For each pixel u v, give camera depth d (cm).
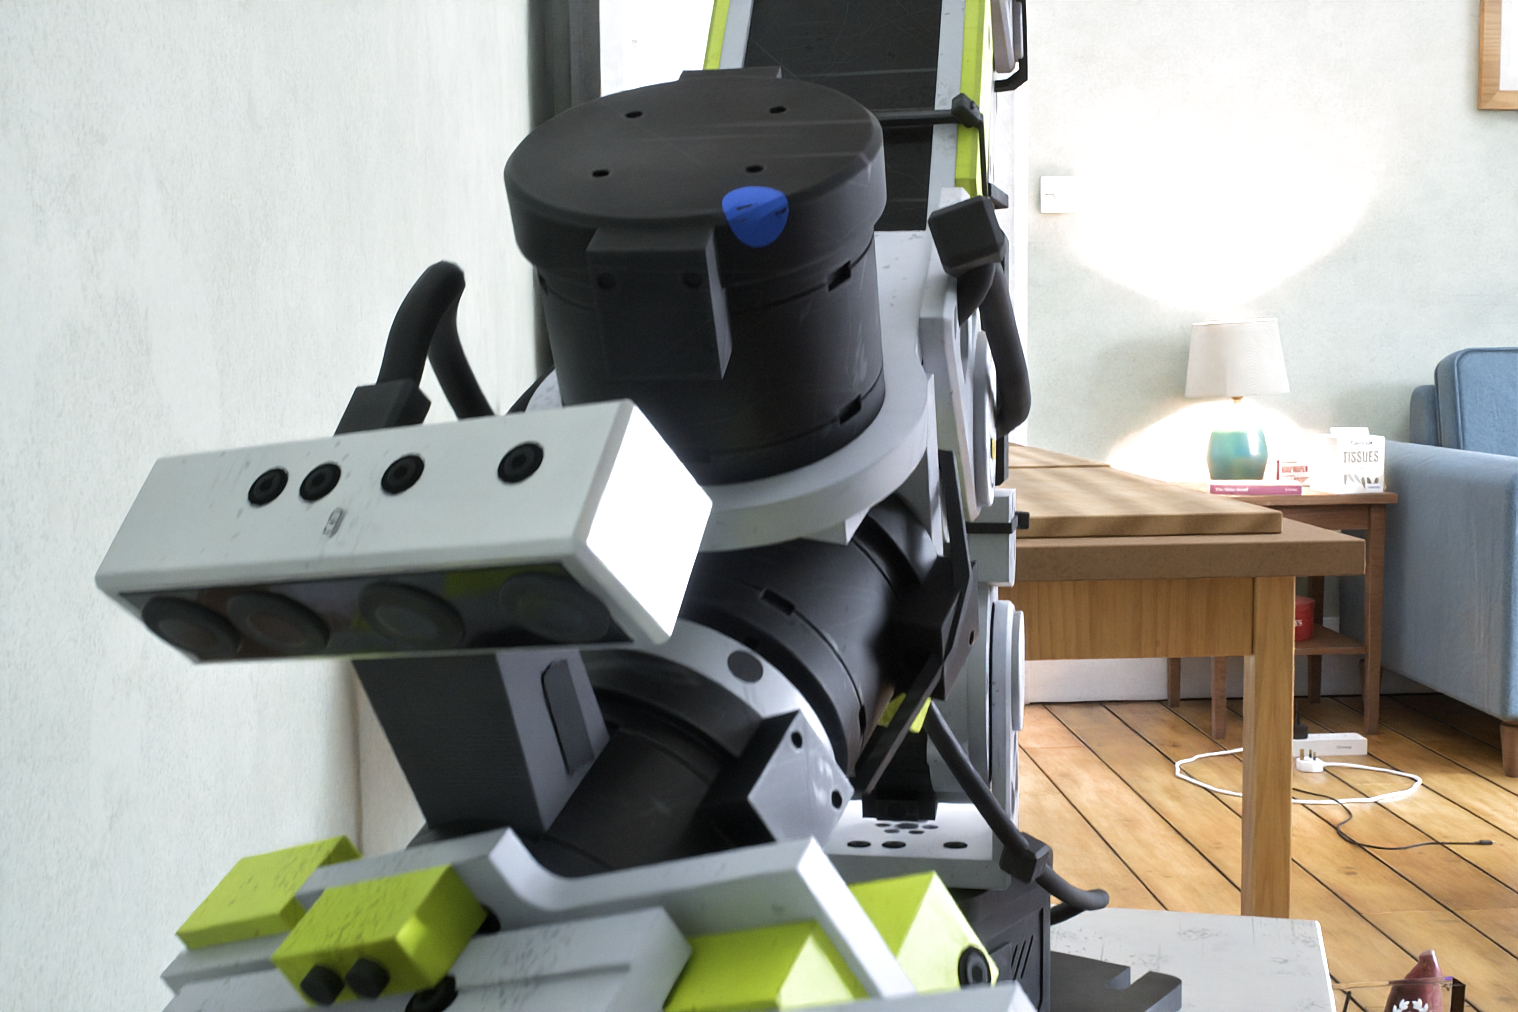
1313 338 433.6
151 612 26.2
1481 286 435.3
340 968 25.1
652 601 23.3
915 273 34.9
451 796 27.0
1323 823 325.4
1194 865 300.3
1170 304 430.5
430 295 28.5
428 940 24.6
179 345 88.6
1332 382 434.9
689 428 28.5
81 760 72.8
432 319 28.4
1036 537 139.6
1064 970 69.7
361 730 139.3
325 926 25.7
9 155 65.9
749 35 46.8
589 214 26.7
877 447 29.6
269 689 107.4
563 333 28.9
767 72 31.6
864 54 45.8
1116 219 427.7
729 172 27.5
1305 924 77.8
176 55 89.0
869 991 23.2
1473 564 359.7
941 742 54.8
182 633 26.5
